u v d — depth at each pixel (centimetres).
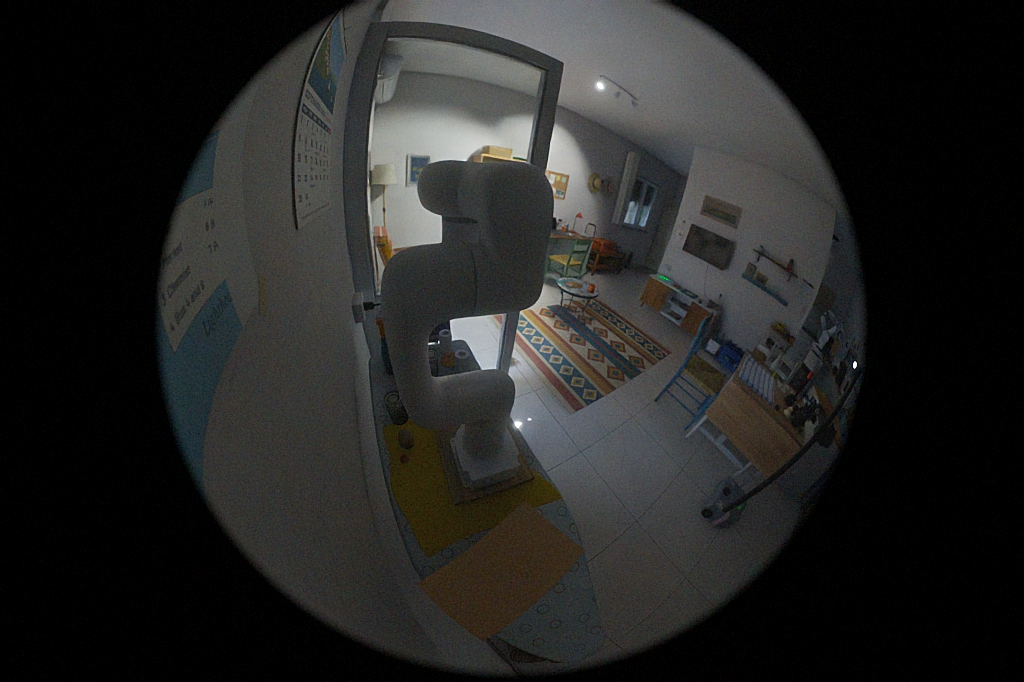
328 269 46.7
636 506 107.1
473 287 21.1
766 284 194.5
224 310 9.5
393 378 67.5
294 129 17.5
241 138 6.5
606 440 149.3
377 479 47.9
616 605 53.9
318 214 36.3
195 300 5.7
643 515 101.4
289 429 17.1
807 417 54.4
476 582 13.8
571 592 25.8
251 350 13.3
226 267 9.6
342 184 62.2
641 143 334.3
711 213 244.3
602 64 121.1
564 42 99.4
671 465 130.7
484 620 10.0
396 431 53.0
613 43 83.1
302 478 15.6
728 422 108.2
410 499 39.7
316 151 29.0
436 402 29.7
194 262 5.2
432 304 20.2
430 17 64.1
